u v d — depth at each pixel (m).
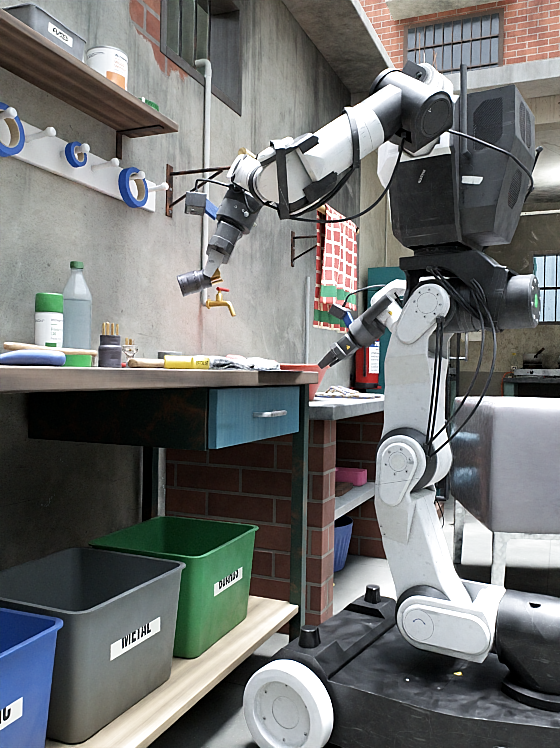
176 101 2.293
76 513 1.858
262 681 1.434
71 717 1.175
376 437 2.995
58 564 1.521
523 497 2.248
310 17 3.245
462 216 1.417
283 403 1.790
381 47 3.611
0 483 1.604
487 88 3.847
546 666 1.340
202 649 1.564
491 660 1.540
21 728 1.039
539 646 1.346
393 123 1.308
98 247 1.924
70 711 1.174
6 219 1.606
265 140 2.975
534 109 3.955
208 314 2.527
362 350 4.153
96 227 1.914
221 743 1.484
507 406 2.262
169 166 2.251
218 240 1.482
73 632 1.161
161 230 2.223
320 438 2.060
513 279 1.417
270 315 3.061
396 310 1.965
